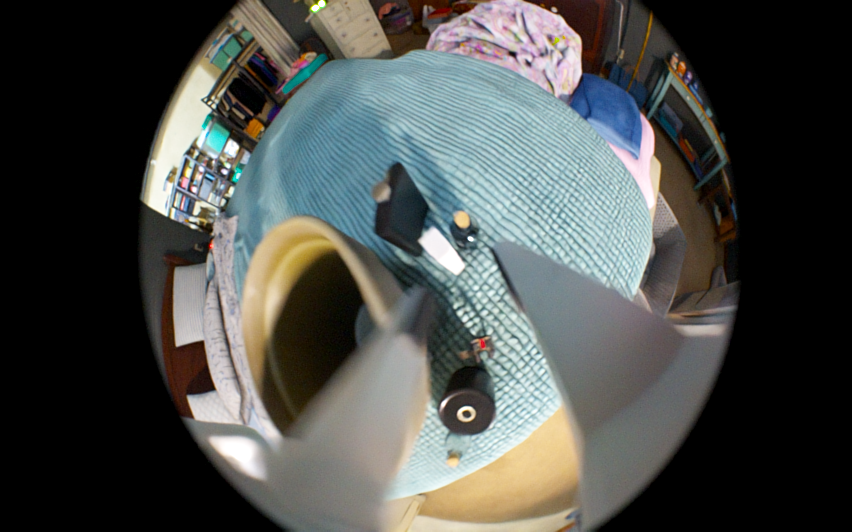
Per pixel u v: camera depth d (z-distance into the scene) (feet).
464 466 0.714
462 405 0.618
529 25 0.950
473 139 1.157
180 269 1.252
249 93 3.622
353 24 3.276
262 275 0.518
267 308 0.563
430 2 4.586
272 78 4.011
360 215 1.219
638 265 0.734
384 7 4.825
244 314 0.449
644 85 1.977
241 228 1.883
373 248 1.142
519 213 0.984
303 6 1.998
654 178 1.186
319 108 1.866
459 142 1.167
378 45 4.614
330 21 2.642
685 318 0.894
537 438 2.114
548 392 0.739
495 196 1.024
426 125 1.265
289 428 0.357
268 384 0.437
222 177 4.325
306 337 0.728
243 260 1.542
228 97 2.531
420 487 0.698
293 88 3.372
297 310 0.699
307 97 2.179
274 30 1.984
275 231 0.449
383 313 0.311
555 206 0.940
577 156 0.964
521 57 1.250
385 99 1.475
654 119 2.470
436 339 0.944
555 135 1.027
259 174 2.038
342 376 0.777
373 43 4.419
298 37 3.220
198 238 2.553
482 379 0.724
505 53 1.368
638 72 1.826
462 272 0.996
